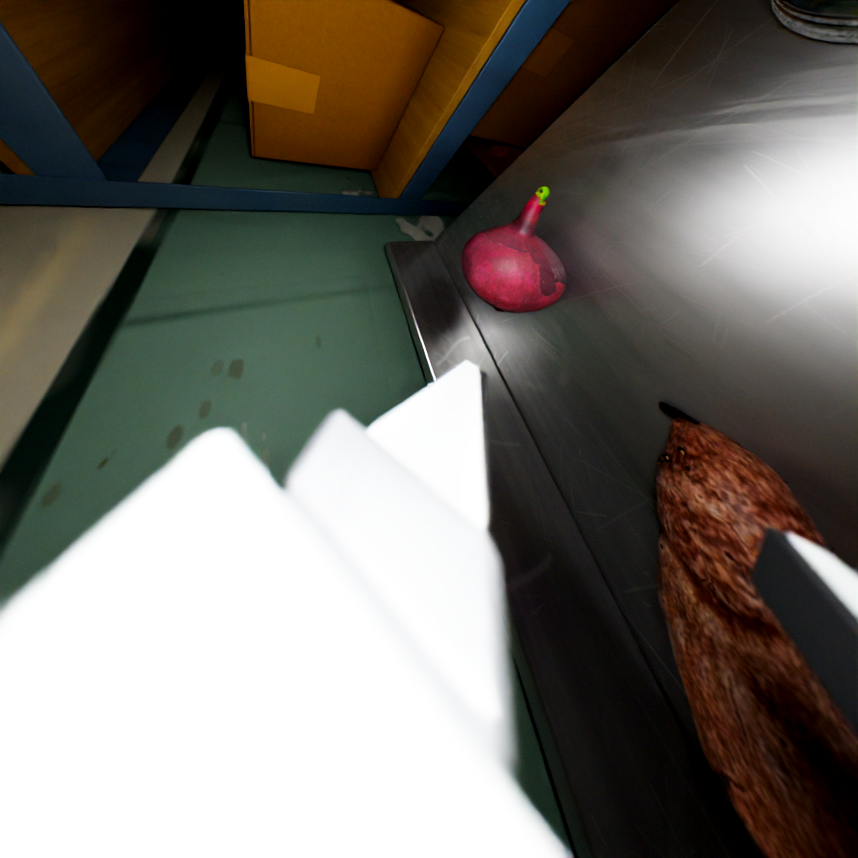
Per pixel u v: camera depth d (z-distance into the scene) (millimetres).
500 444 189
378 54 251
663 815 119
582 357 173
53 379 161
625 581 153
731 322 122
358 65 254
